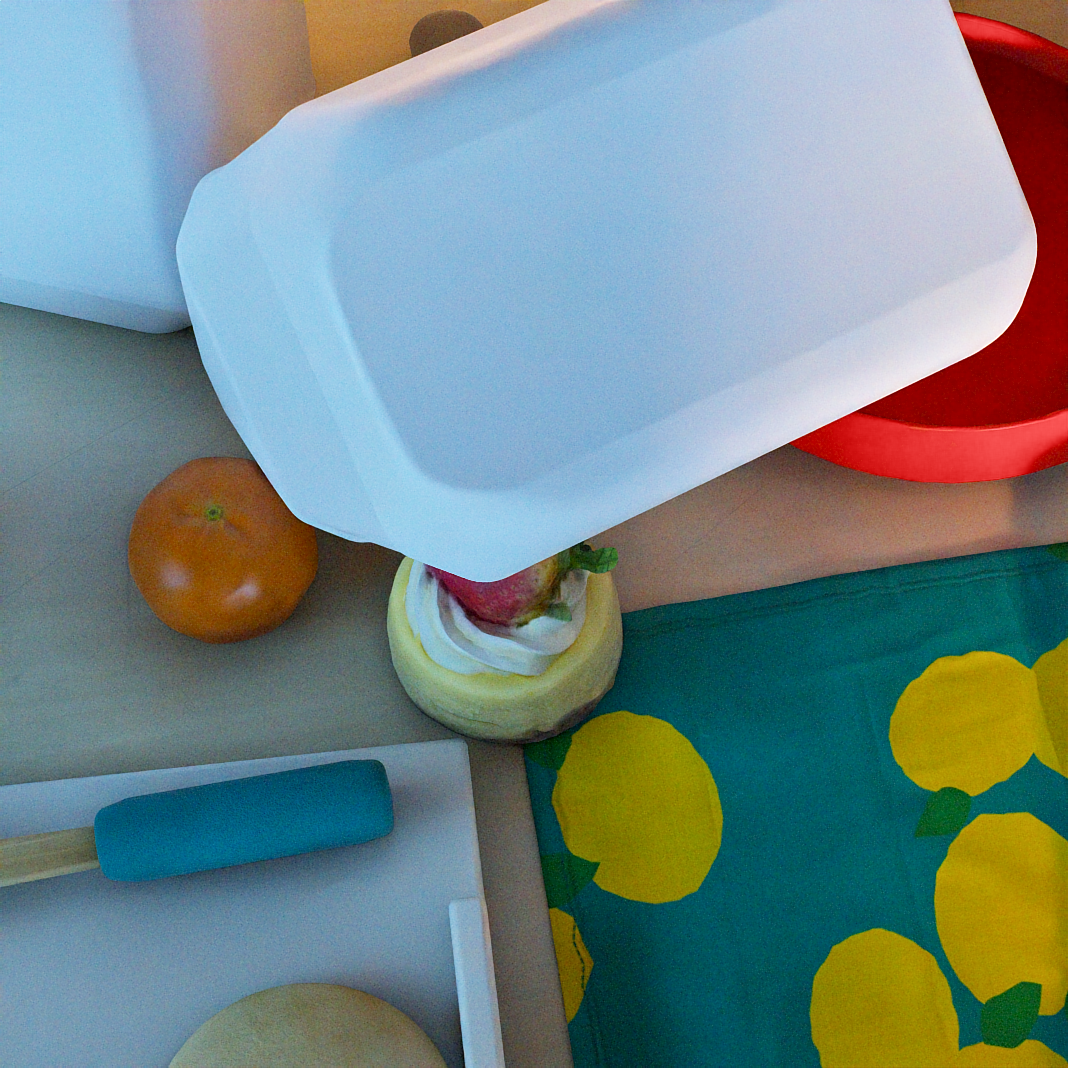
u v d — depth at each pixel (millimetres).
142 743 765
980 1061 716
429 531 556
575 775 760
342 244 533
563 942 733
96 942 718
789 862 747
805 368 561
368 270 537
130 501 808
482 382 547
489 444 546
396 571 796
